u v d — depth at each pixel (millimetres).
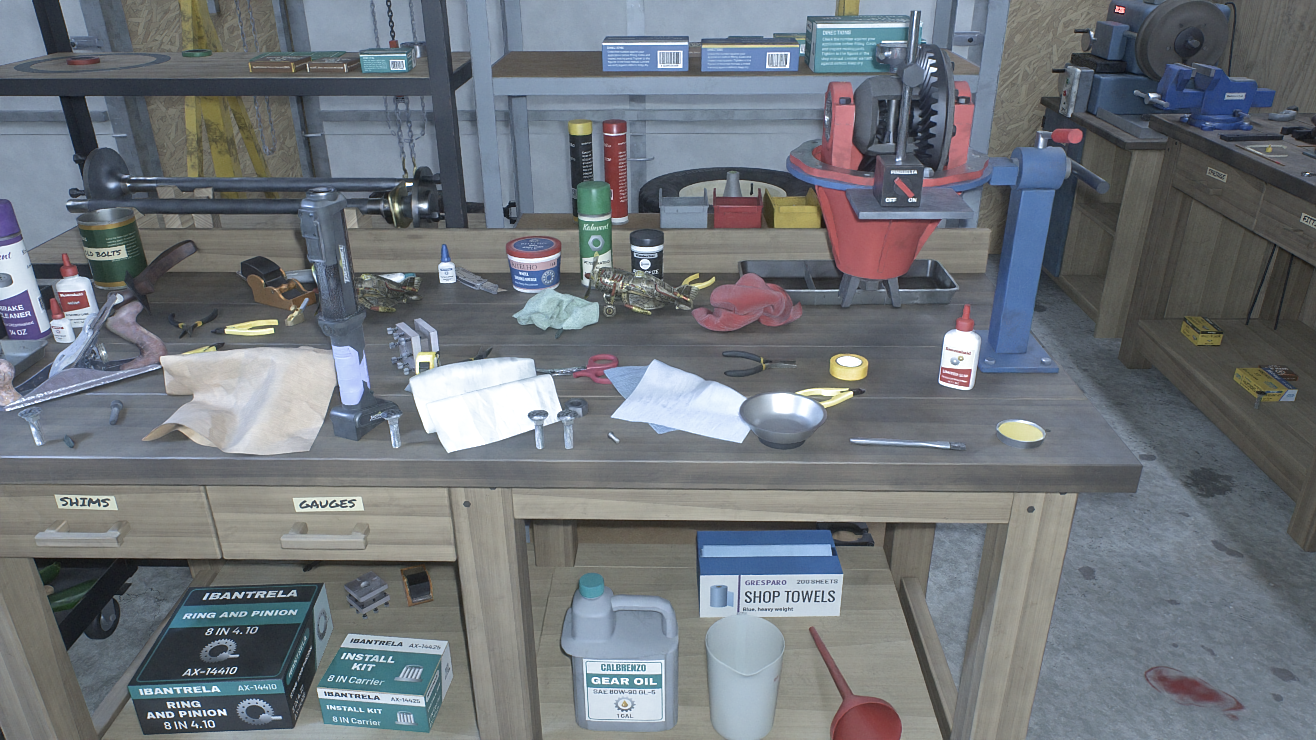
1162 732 1966
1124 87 3766
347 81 1829
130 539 1418
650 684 1668
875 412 1387
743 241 1893
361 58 1864
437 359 1481
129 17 4301
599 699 1687
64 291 1669
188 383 1419
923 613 2031
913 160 1214
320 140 4462
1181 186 3133
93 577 2238
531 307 1677
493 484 1294
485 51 1793
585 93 1825
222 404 1422
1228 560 2477
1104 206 3896
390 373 1520
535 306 1672
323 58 1940
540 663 1880
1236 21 3809
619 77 1811
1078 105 3870
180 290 1864
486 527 1386
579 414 1379
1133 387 3367
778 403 1353
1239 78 3001
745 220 2109
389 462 1283
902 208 1213
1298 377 2983
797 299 1755
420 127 4425
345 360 1287
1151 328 3338
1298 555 2494
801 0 4135
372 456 1288
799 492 1348
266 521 1396
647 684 1668
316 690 1822
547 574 2132
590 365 1518
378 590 2003
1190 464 2902
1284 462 2595
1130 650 2181
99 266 1851
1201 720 1994
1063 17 4181
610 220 1815
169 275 1942
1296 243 2548
